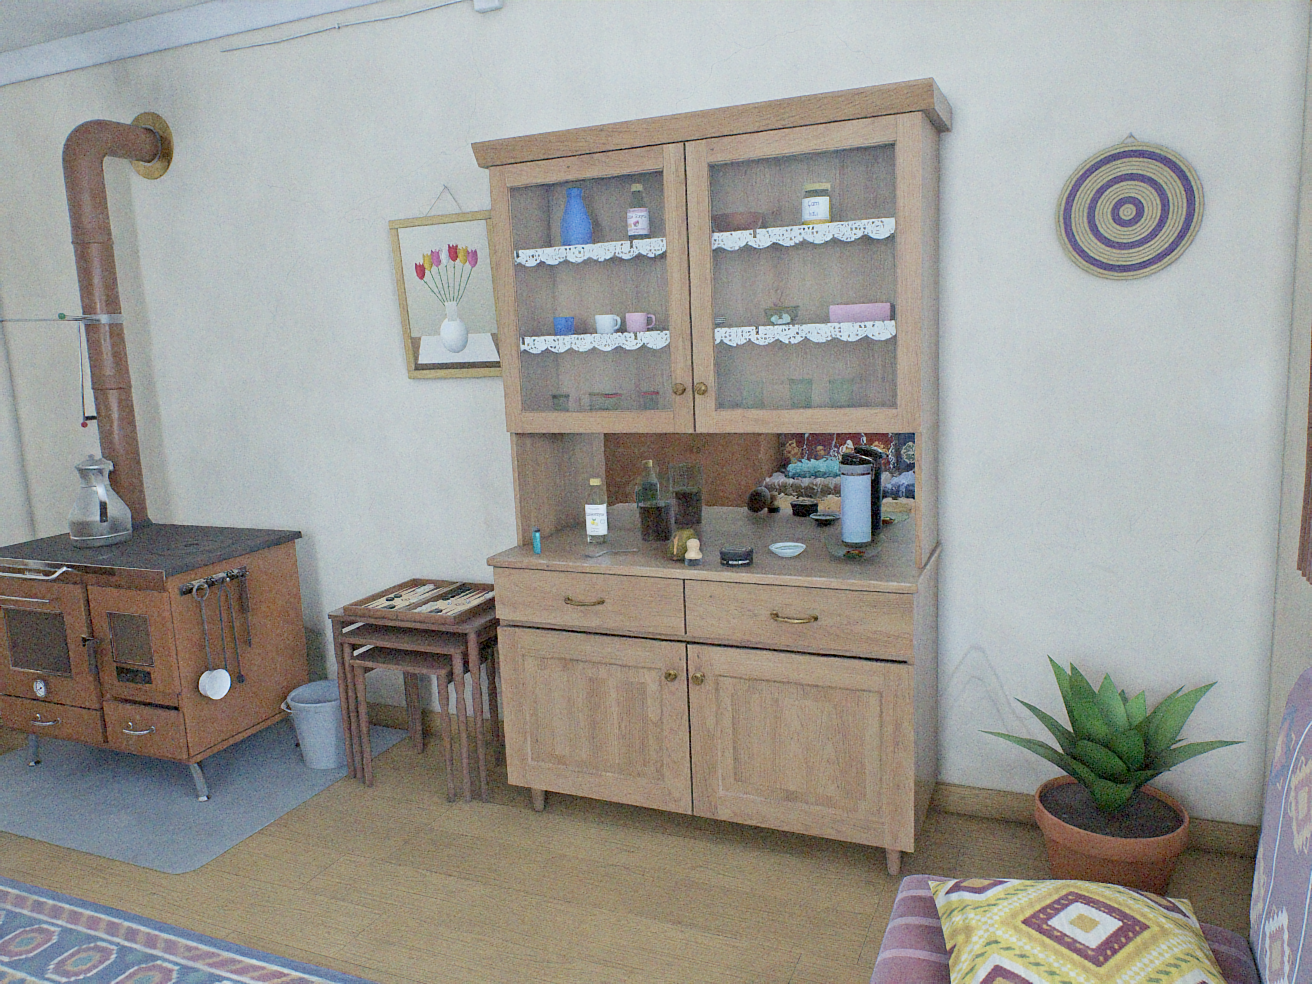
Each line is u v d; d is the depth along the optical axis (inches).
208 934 92.62
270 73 130.40
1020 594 102.56
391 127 124.19
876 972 58.96
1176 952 51.99
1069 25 92.22
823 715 95.13
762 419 97.55
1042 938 53.68
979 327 99.85
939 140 98.45
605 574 102.34
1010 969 51.87
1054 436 98.69
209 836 110.95
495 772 124.48
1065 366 97.21
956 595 105.26
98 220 131.43
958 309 100.38
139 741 118.96
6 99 151.44
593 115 112.93
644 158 98.02
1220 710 96.70
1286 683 86.97
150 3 128.15
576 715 106.77
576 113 113.74
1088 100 92.60
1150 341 93.84
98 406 134.68
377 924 92.98
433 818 113.19
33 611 123.34
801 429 96.11
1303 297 84.26
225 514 147.20
